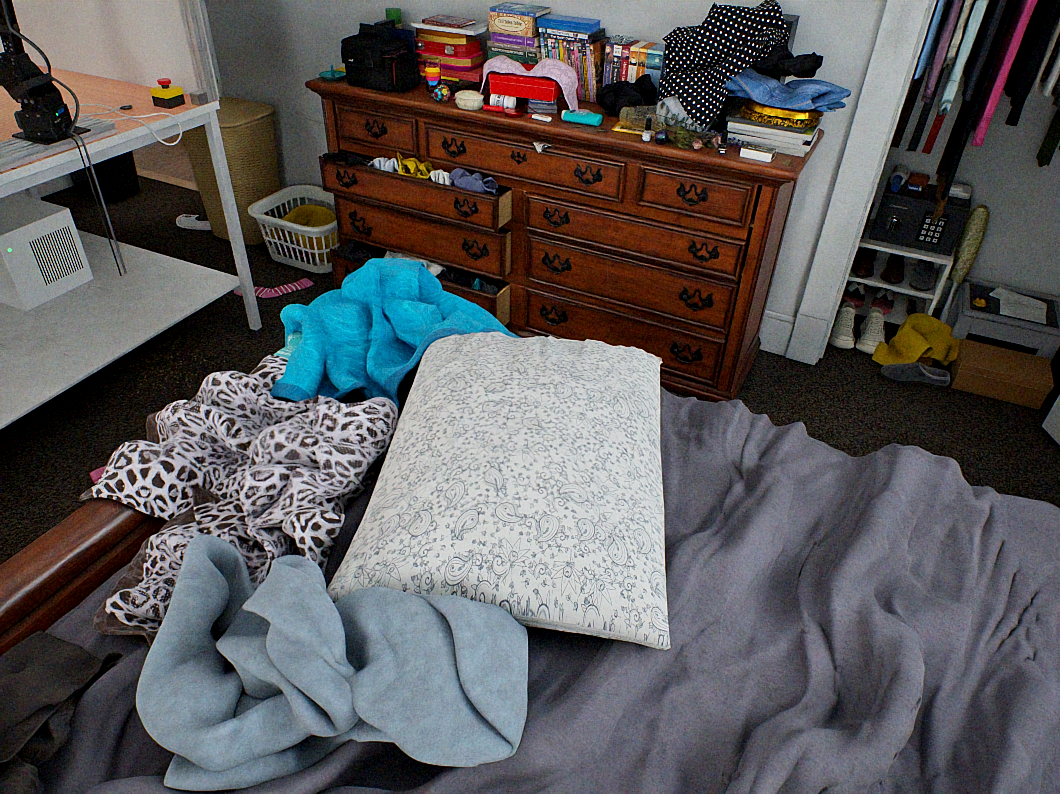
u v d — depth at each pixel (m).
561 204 2.534
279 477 1.247
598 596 1.055
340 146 2.890
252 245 3.619
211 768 0.896
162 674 0.965
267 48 3.367
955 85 2.357
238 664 0.968
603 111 2.560
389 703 0.924
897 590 1.225
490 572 1.073
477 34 2.873
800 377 2.855
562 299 2.770
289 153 3.637
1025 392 2.718
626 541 1.097
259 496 1.238
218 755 0.889
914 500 1.400
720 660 1.125
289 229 3.293
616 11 2.595
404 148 2.744
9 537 2.118
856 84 2.377
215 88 2.456
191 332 2.990
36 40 2.702
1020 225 3.006
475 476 1.143
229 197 2.654
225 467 1.410
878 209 2.989
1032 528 1.374
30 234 2.586
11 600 1.139
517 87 2.496
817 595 1.194
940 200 2.548
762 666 1.128
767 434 1.547
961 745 1.017
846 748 0.949
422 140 2.702
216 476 1.392
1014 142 2.870
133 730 1.020
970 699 1.079
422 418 1.288
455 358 1.411
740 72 2.245
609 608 1.055
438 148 2.653
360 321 1.704
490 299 2.776
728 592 1.178
